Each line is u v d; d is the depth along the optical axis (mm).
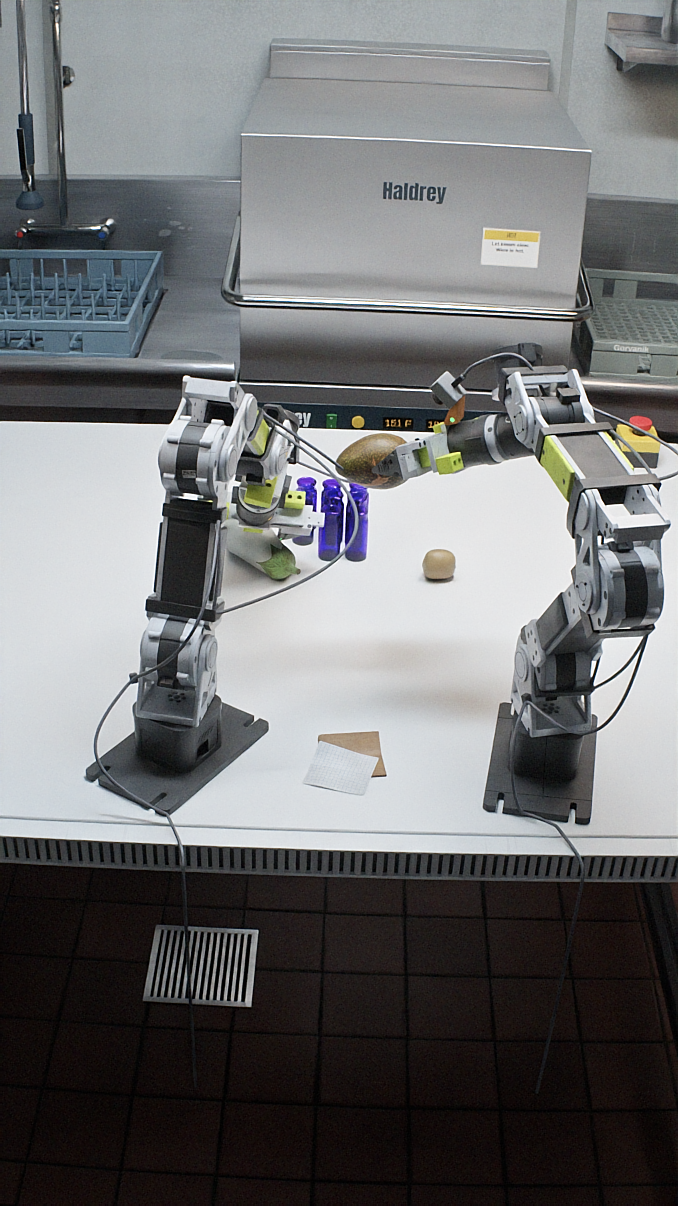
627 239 3189
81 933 2566
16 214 3191
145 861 1538
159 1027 2378
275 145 2446
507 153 2442
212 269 3262
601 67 3012
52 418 2832
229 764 1636
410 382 2701
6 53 3023
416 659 1842
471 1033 2387
